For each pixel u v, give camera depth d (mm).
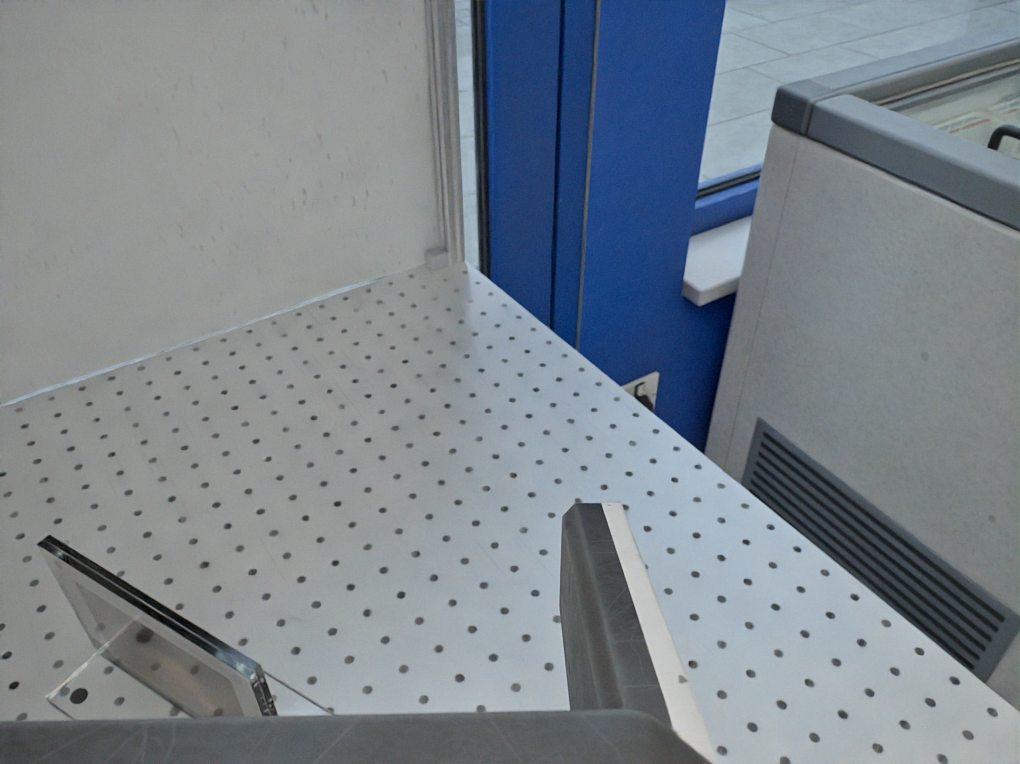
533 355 774
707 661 528
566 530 121
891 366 1082
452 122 802
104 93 633
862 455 1178
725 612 557
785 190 1131
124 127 654
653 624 94
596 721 62
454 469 659
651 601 98
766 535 608
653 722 63
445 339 793
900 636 543
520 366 761
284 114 727
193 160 699
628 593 100
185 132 683
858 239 1057
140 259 718
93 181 662
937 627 1165
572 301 1192
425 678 518
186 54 653
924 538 1135
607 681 85
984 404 986
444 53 755
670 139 1117
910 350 1048
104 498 633
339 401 722
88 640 537
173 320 767
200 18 646
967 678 520
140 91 647
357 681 516
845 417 1180
